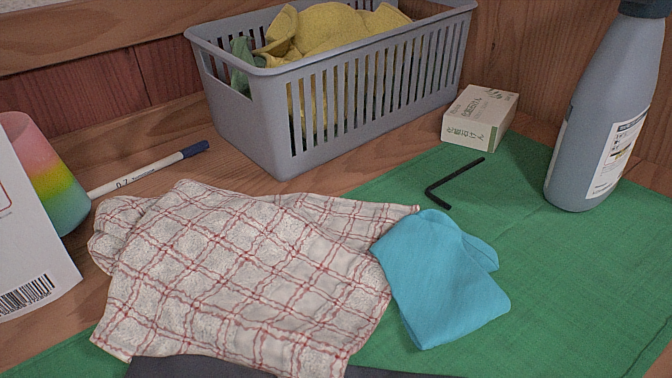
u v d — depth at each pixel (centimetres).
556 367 30.1
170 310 31.9
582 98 36.9
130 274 33.8
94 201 46.6
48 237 34.3
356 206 43.5
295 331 29.3
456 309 32.3
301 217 38.3
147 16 47.9
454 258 36.5
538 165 48.8
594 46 48.9
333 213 42.8
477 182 46.6
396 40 47.9
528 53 55.1
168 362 30.3
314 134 50.7
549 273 36.5
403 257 35.9
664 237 39.5
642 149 49.3
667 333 31.8
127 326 32.2
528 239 39.6
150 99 53.2
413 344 31.8
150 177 49.7
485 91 55.6
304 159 47.7
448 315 32.1
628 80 35.0
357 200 44.2
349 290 35.0
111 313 32.4
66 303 36.1
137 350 31.5
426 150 52.1
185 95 55.7
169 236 35.9
